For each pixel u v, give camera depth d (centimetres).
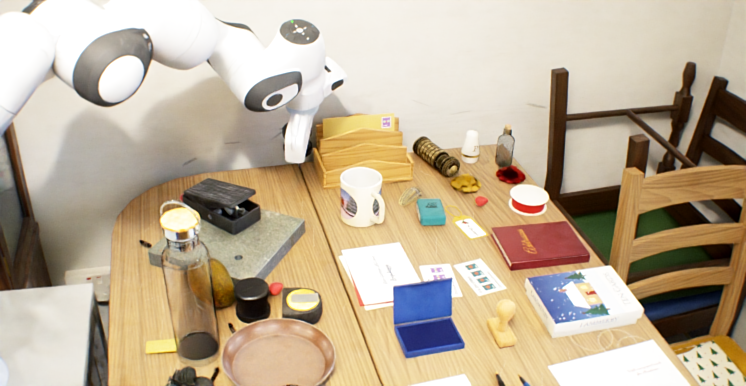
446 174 165.6
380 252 141.5
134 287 131.5
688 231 151.5
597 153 195.4
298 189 161.3
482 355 119.0
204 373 114.1
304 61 126.8
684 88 184.8
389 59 166.3
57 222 167.2
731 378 149.5
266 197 158.3
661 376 114.2
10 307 119.5
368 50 163.8
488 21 166.9
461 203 158.0
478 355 119.0
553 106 175.8
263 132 168.4
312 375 113.8
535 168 192.9
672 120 191.0
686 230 151.4
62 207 165.5
